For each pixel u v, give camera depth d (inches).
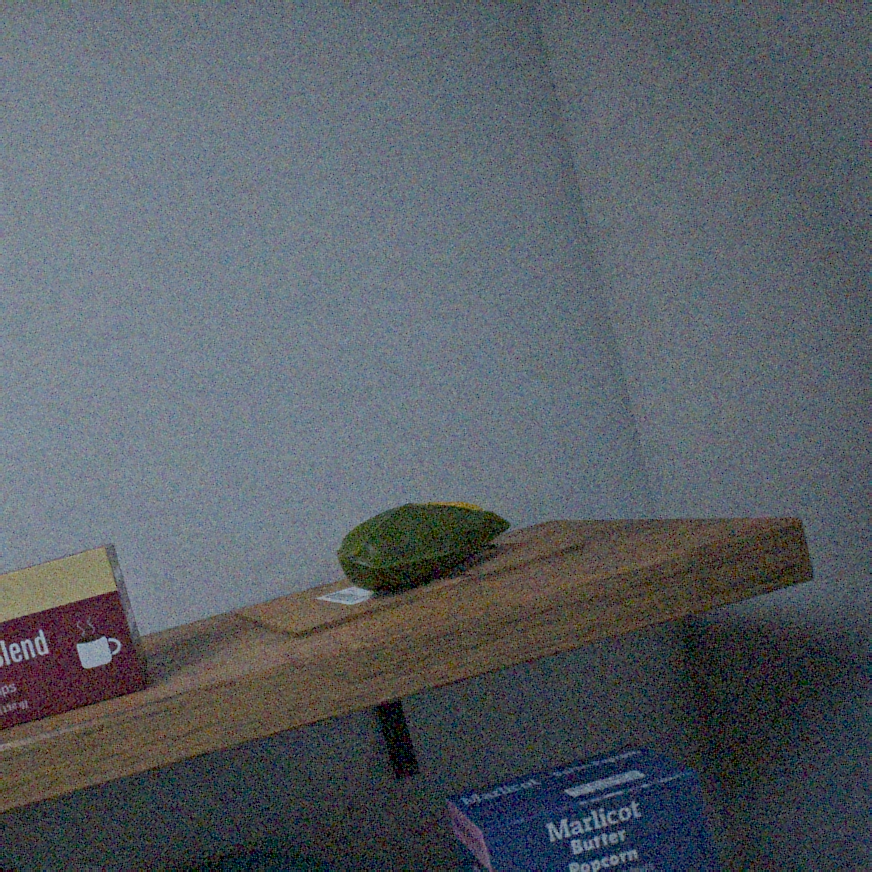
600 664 29.12
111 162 27.31
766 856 28.19
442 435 28.37
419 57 27.58
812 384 21.08
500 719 29.06
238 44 27.28
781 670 25.01
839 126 18.48
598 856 18.88
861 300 19.13
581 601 17.60
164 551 28.15
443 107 27.72
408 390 28.22
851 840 24.13
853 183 18.53
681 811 18.84
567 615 17.61
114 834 28.65
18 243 27.32
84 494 27.91
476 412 28.38
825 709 23.71
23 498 27.82
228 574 28.30
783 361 21.77
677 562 17.65
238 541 28.25
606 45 24.94
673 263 24.72
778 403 22.31
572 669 29.08
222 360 27.87
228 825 28.82
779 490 23.13
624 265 26.92
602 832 18.83
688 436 26.18
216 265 27.67
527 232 28.10
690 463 26.44
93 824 28.59
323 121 27.56
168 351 27.76
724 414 24.39
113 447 27.86
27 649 18.80
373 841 29.11
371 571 20.89
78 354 27.63
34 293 27.44
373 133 27.66
